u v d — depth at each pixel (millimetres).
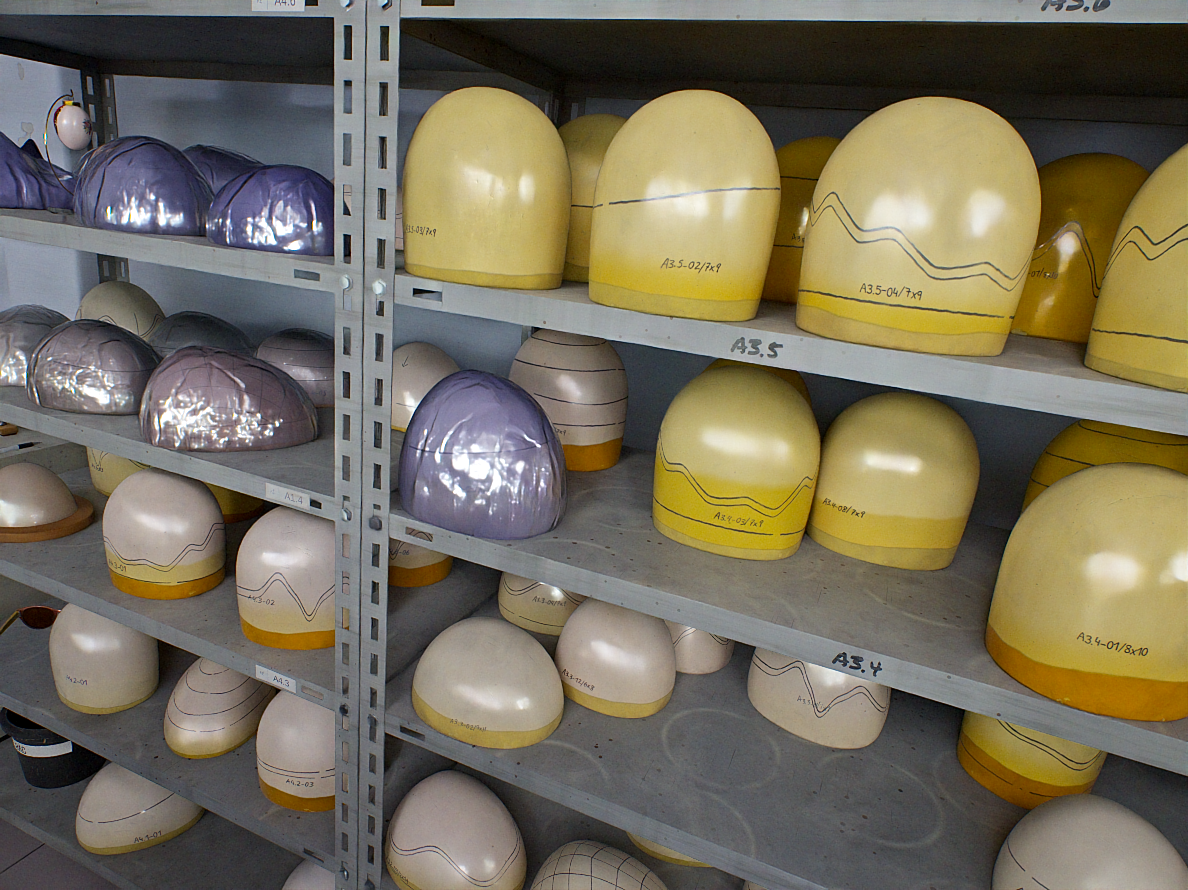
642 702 990
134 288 1458
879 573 857
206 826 1431
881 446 849
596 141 891
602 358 1064
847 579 834
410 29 794
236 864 1358
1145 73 765
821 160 893
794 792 897
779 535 848
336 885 1080
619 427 1098
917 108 609
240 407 1016
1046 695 647
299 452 1048
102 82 1492
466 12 701
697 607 752
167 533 1127
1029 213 605
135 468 1476
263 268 868
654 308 692
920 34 708
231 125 1526
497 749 917
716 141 651
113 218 962
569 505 960
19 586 1584
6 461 1509
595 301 734
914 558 867
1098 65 753
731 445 822
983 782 937
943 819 879
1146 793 958
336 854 1063
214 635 1084
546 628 1167
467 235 758
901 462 841
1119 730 626
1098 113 889
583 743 942
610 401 1066
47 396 1114
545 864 1012
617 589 784
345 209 945
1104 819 710
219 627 1104
